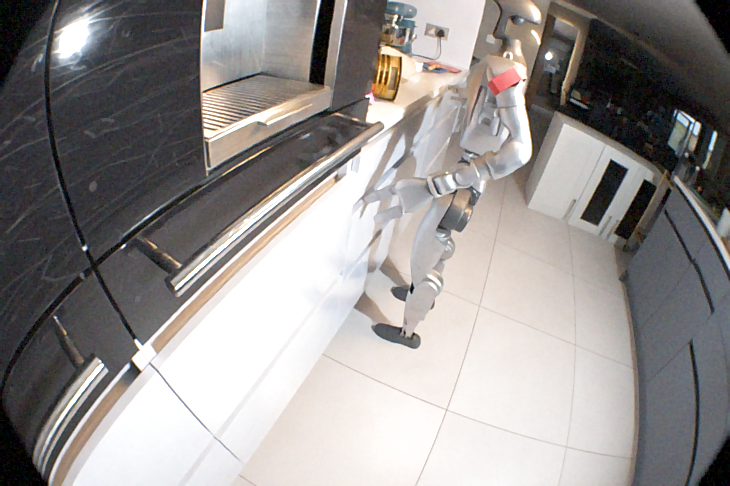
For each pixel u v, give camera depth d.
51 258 0.161
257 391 0.689
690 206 1.213
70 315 0.191
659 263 1.430
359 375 1.221
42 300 0.154
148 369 0.335
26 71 0.069
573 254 2.073
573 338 1.491
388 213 0.865
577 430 1.079
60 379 0.175
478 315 1.539
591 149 1.953
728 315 0.626
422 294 1.136
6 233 0.104
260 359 0.647
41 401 0.140
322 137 0.541
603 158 1.945
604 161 1.955
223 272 0.502
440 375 1.267
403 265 1.724
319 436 1.005
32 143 0.111
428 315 1.499
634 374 1.315
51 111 0.119
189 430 0.443
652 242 1.583
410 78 1.185
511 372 1.308
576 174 2.119
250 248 0.555
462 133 0.854
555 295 1.725
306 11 0.431
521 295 1.685
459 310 1.548
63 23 0.081
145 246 0.273
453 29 1.640
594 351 1.433
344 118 0.585
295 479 0.865
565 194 2.251
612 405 1.170
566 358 1.388
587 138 1.913
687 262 1.115
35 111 0.101
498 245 1.990
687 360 0.853
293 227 0.592
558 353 1.409
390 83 0.804
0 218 0.093
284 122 0.421
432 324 1.463
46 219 0.148
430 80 1.227
